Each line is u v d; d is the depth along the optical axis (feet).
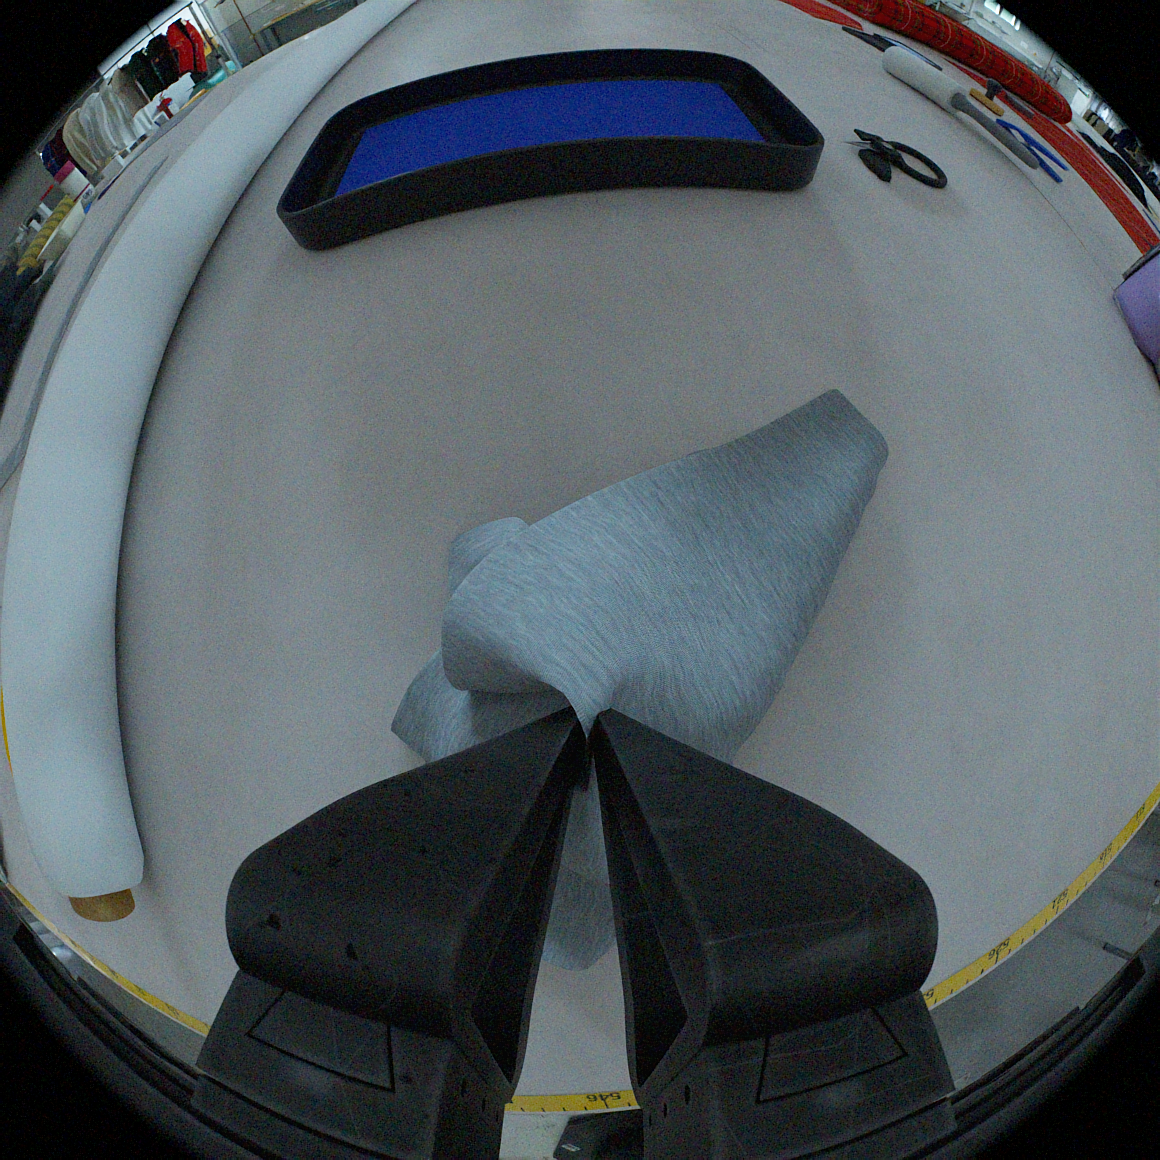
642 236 0.603
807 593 0.462
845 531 0.476
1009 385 0.531
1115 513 0.479
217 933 0.461
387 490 0.555
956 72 0.910
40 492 0.362
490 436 0.558
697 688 0.381
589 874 0.361
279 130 0.719
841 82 0.733
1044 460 0.507
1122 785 0.392
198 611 0.549
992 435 0.519
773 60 0.758
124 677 0.543
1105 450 0.499
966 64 1.003
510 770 0.189
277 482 0.571
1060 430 0.513
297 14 6.108
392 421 0.572
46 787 0.298
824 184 0.620
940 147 0.665
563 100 0.667
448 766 0.185
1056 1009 1.904
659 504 0.482
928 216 0.603
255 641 0.535
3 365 0.770
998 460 0.512
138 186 1.032
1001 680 0.463
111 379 0.464
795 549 0.478
